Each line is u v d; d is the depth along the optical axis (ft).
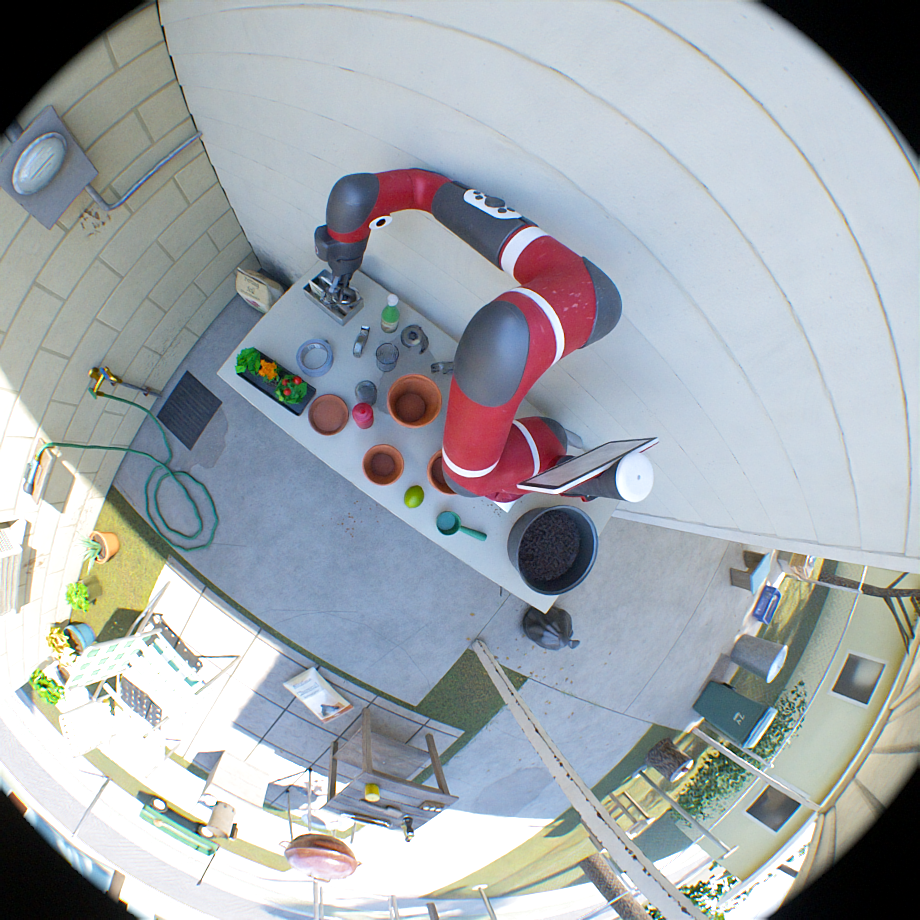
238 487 5.341
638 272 1.481
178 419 5.045
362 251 1.880
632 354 2.088
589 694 6.936
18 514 2.119
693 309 1.423
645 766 7.709
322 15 0.516
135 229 2.207
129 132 1.035
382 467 3.322
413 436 3.415
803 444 1.407
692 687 7.963
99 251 1.906
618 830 1.622
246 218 3.617
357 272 3.279
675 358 1.809
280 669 5.417
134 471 4.799
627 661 7.177
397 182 1.465
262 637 5.365
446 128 1.248
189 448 5.107
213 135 1.856
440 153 1.440
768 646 7.194
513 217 1.330
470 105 1.032
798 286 0.808
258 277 4.595
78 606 3.617
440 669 6.116
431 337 3.456
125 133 1.000
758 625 8.871
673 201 0.977
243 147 1.983
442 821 6.081
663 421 2.437
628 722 7.325
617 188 1.102
